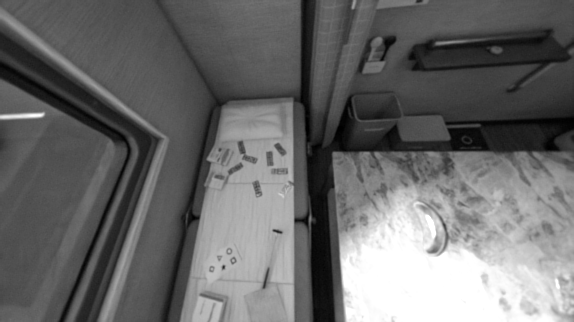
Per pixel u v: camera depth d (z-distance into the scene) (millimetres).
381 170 868
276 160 1059
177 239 979
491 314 621
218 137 1153
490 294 643
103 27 624
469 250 702
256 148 1107
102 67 618
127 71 709
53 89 502
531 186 769
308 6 959
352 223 786
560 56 968
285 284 805
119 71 677
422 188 814
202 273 859
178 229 989
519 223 720
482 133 1817
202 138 1256
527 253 679
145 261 774
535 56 985
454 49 1069
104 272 603
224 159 1065
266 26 961
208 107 1349
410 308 651
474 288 654
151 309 800
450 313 634
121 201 667
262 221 928
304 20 1020
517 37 1020
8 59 419
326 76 1042
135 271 726
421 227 751
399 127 1684
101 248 600
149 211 800
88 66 577
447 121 1813
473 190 788
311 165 1876
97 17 606
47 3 484
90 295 562
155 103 846
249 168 1057
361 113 1679
